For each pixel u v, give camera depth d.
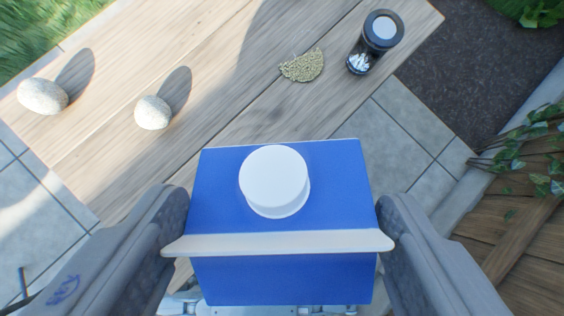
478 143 1.105
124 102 0.391
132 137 0.385
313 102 0.416
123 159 0.380
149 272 0.072
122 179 0.376
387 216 0.086
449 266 0.060
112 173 0.376
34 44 1.001
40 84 0.339
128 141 0.384
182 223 0.094
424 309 0.063
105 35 0.403
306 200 0.095
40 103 0.339
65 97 0.364
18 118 0.375
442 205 1.027
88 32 1.028
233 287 0.103
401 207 0.081
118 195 0.373
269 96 0.412
